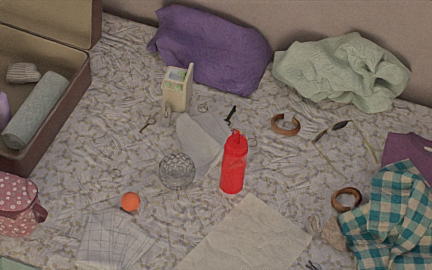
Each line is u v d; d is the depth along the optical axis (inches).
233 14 90.18
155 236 75.89
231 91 87.33
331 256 75.38
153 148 82.47
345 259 75.26
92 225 75.56
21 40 87.01
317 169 81.79
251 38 89.29
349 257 75.42
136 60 90.16
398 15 81.94
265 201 78.98
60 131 83.10
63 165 80.40
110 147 82.21
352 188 79.36
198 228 76.62
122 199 76.44
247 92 87.02
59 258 73.70
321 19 86.09
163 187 79.41
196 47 88.68
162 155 81.98
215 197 78.95
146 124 84.12
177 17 89.20
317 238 76.36
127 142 82.79
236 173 77.60
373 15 83.11
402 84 88.03
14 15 87.25
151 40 90.16
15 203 70.62
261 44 89.97
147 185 79.50
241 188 79.29
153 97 86.76
